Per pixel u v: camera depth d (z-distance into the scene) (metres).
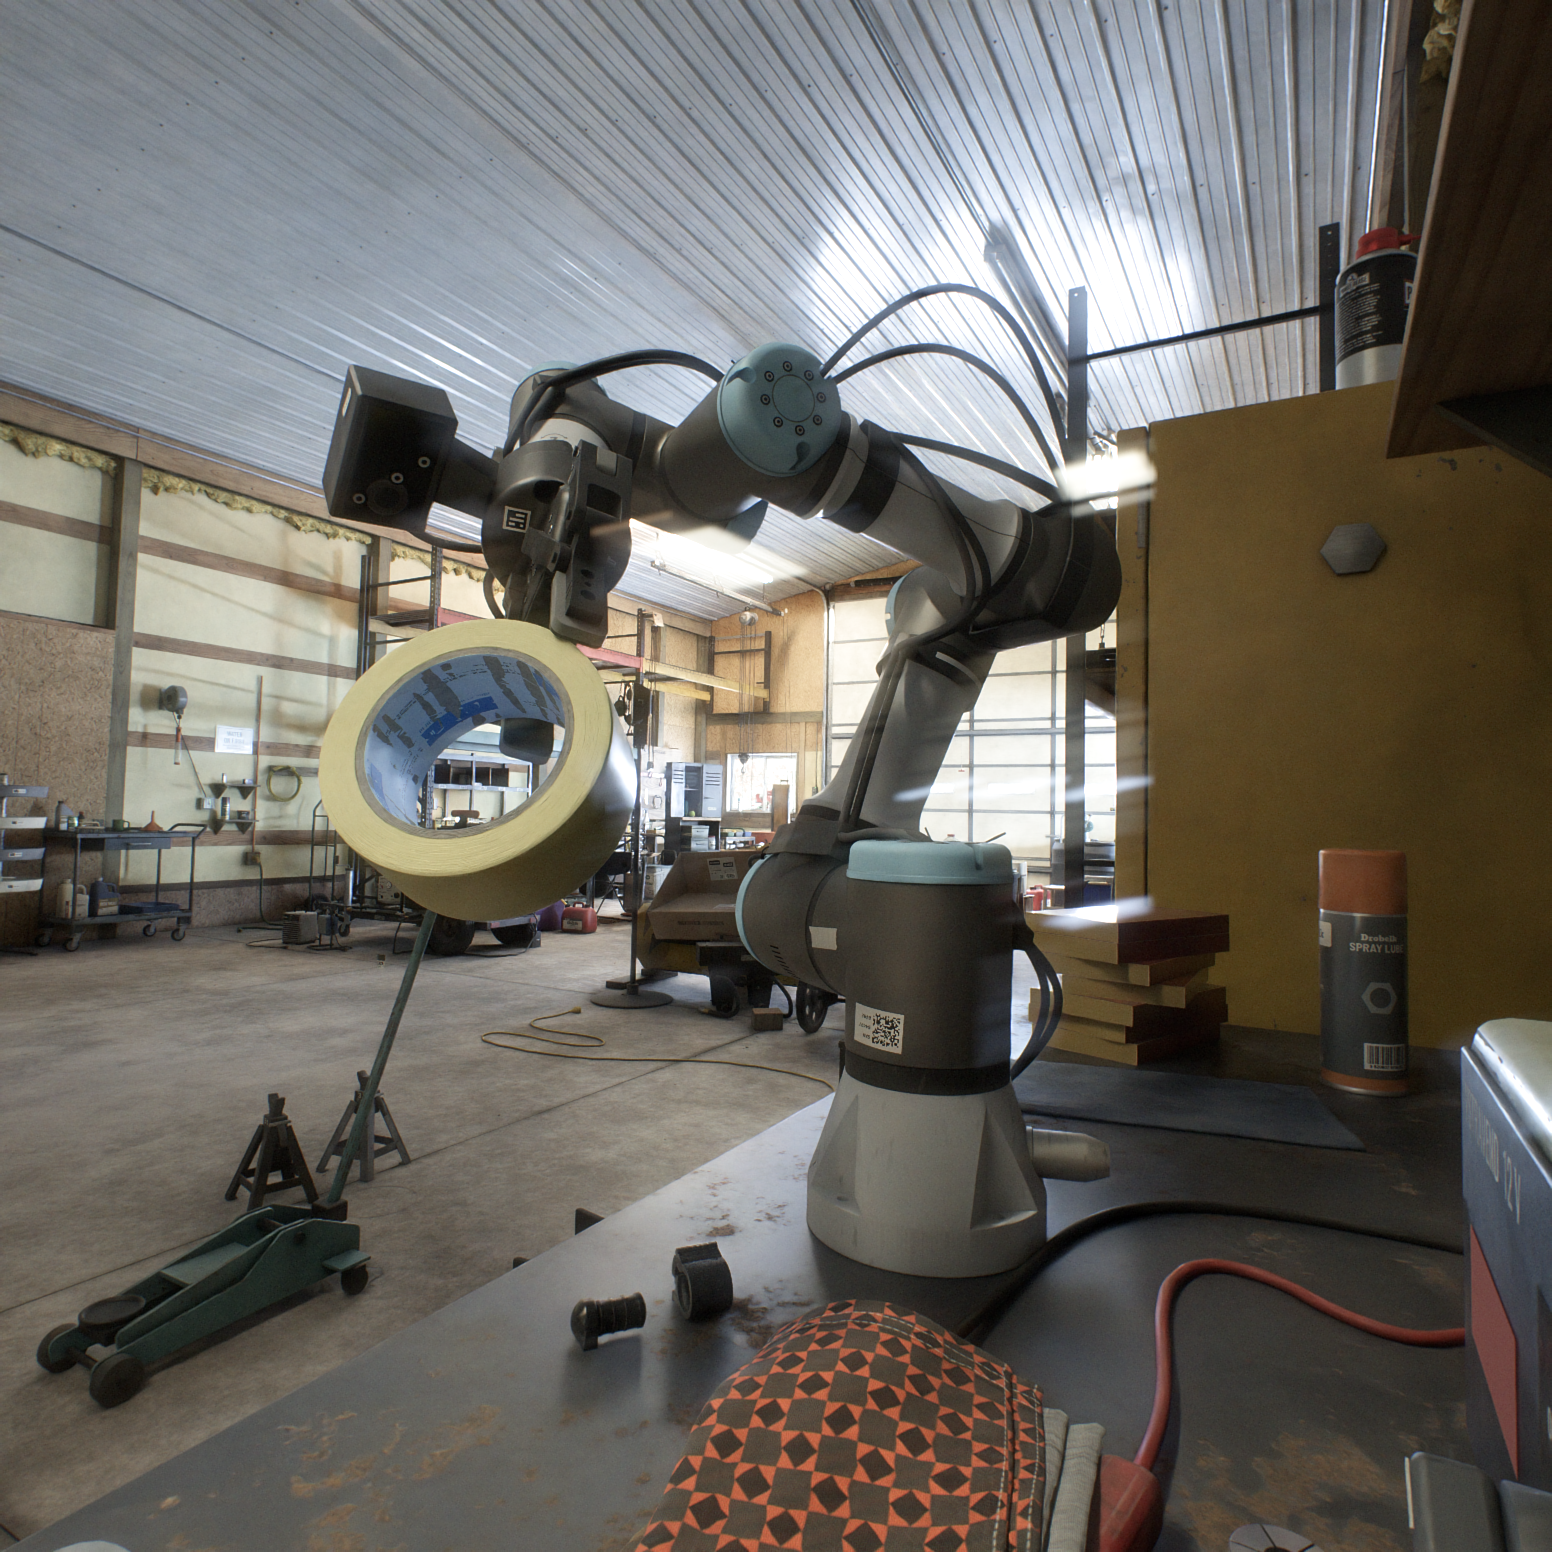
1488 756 1.061
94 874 7.542
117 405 7.488
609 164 5.532
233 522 8.681
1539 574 1.047
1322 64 3.873
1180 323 6.164
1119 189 4.917
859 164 5.101
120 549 7.729
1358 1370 0.385
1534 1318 0.205
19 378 6.996
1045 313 6.374
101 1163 2.927
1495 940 1.049
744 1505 0.274
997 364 7.315
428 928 2.506
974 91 4.390
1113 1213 0.523
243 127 5.176
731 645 14.986
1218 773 1.195
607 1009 5.353
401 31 4.685
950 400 8.220
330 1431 0.334
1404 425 0.901
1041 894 11.102
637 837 5.651
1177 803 1.217
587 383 0.577
